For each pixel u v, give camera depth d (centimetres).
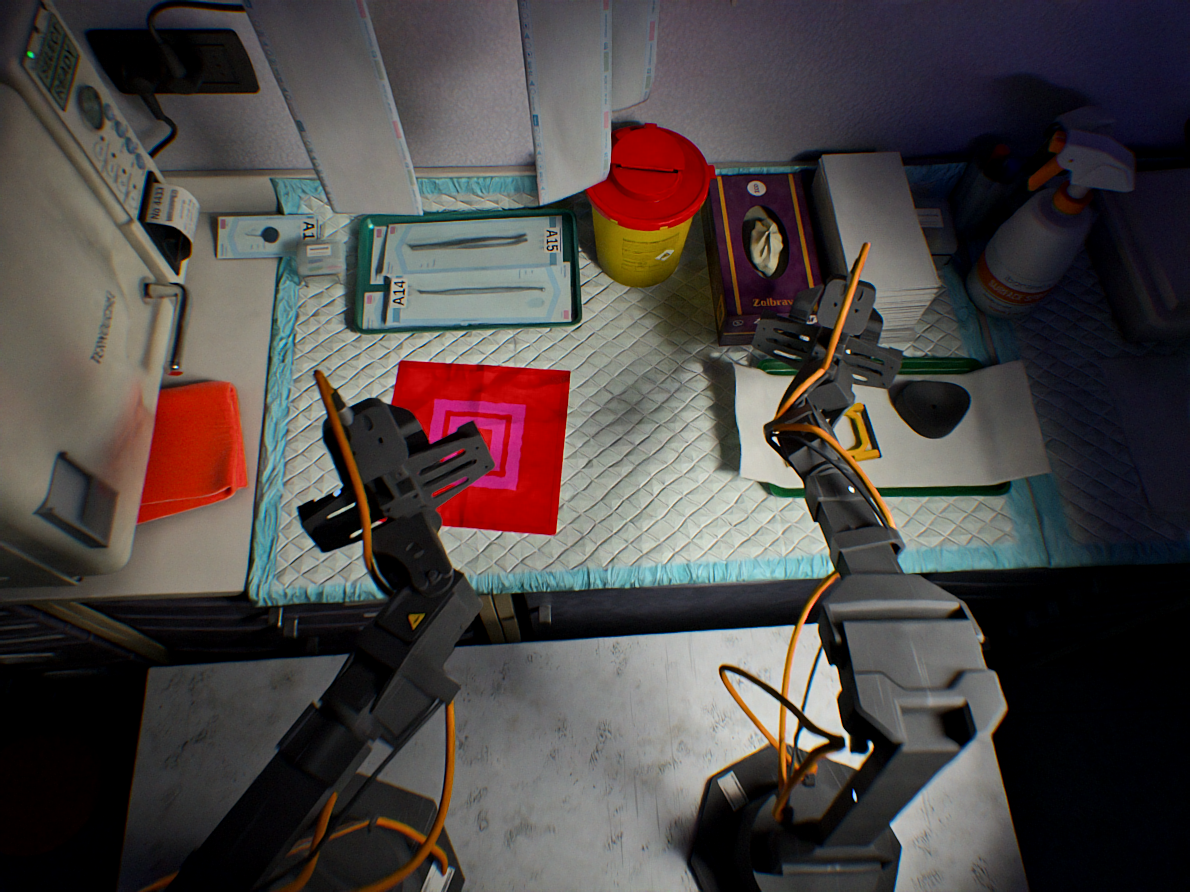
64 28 83.6
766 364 109.7
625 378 109.9
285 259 115.8
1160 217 108.1
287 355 109.9
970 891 91.4
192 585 97.7
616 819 93.2
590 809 93.6
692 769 95.5
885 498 104.1
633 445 106.1
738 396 104.8
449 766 60.1
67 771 170.5
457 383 108.8
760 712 98.2
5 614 104.5
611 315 113.7
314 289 114.0
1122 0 97.2
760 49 100.6
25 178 76.1
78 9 92.0
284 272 115.0
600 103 78.0
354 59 76.1
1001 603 121.3
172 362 95.9
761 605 116.5
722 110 108.6
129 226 95.7
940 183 117.9
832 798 87.0
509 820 92.9
